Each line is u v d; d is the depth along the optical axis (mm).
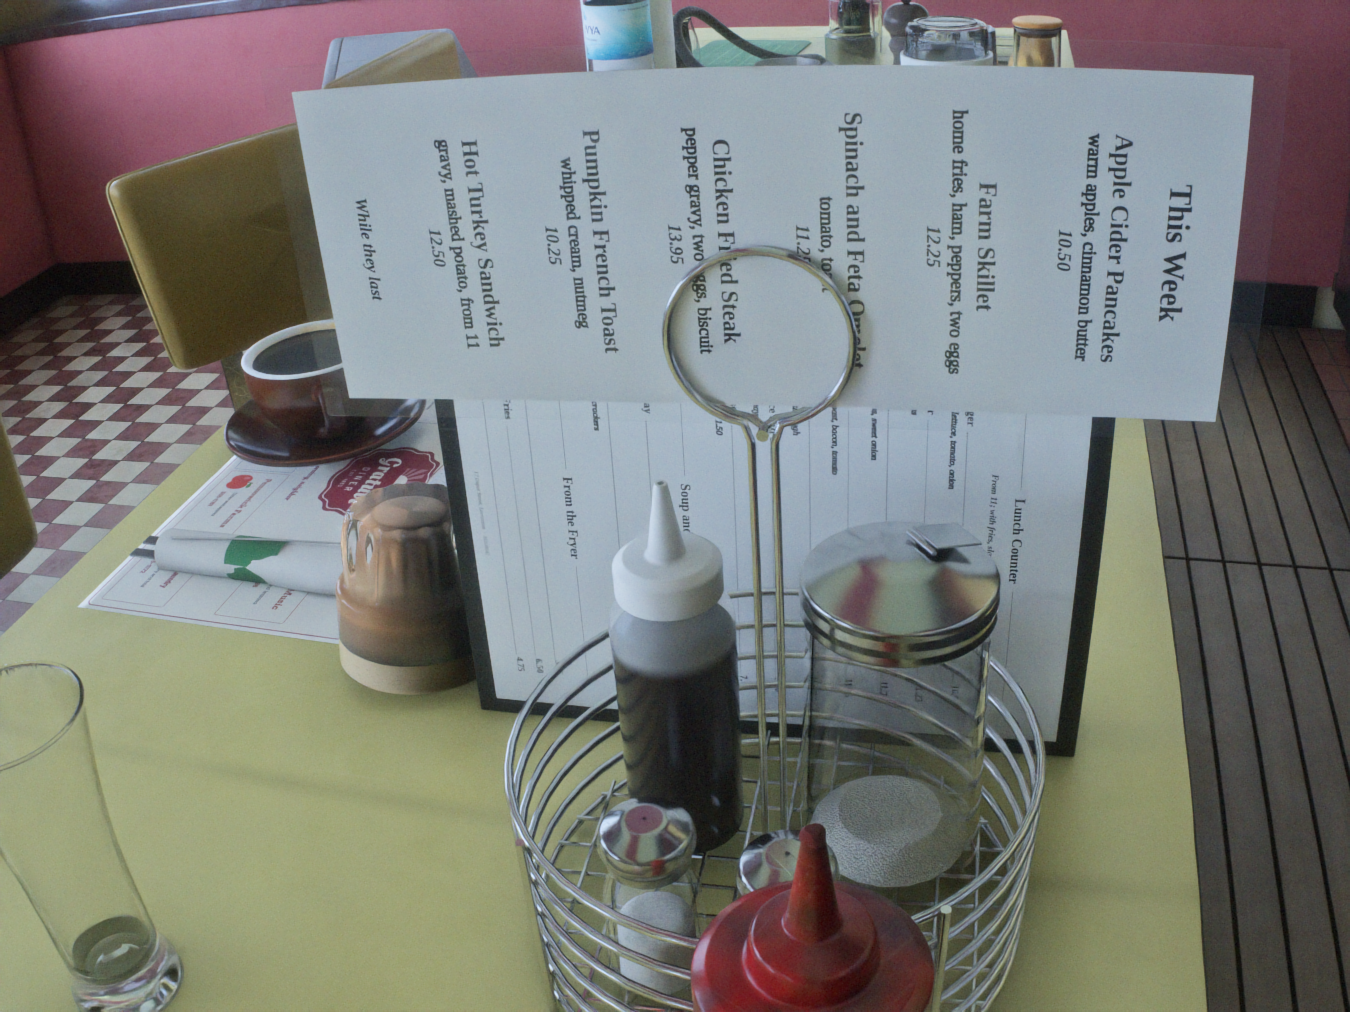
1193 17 2873
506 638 628
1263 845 1703
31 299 4083
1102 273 358
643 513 577
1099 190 346
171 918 541
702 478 562
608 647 616
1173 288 355
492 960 513
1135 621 668
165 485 898
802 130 356
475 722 647
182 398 3364
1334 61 2818
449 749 630
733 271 384
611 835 440
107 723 666
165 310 1595
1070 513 527
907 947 306
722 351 399
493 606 621
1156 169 339
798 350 393
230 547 772
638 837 436
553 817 548
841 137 355
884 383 392
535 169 380
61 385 3541
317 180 397
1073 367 375
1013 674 570
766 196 369
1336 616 2132
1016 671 569
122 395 3427
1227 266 348
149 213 1538
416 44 2120
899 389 392
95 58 3735
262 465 871
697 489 565
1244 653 2075
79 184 3999
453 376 424
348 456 868
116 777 627
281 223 1654
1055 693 570
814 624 459
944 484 535
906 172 356
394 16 3430
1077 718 573
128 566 805
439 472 834
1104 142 338
